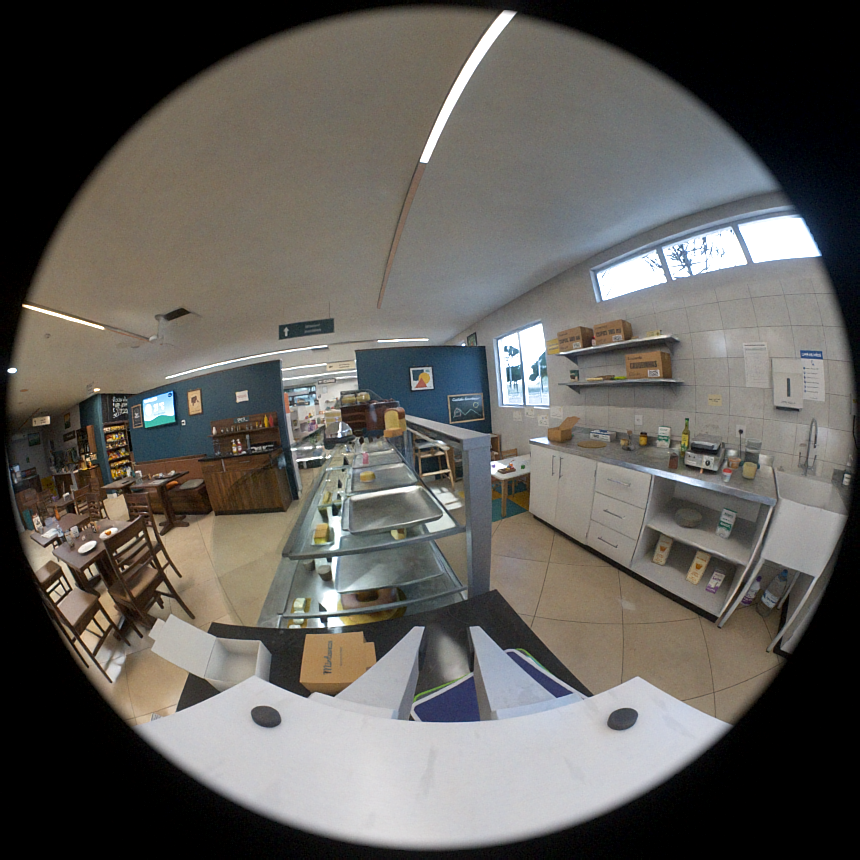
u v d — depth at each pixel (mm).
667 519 1042
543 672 250
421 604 672
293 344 4105
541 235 1476
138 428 2250
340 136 498
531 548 1878
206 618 871
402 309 3273
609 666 586
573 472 1745
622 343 1446
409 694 52
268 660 259
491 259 1963
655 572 993
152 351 1956
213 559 1602
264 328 2907
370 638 382
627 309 1502
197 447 2775
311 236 1296
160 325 1499
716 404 887
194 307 1578
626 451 1452
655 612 766
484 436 461
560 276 2139
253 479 2719
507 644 342
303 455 5219
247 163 441
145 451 2342
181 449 2660
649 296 1250
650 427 1502
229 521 2477
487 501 480
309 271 1794
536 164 719
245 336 2976
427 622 432
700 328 900
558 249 1653
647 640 613
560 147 539
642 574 1040
